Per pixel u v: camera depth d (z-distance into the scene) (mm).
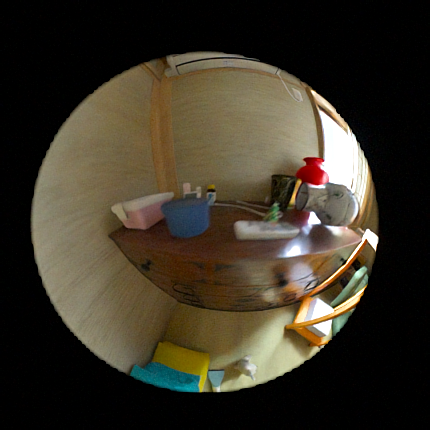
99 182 141
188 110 245
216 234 167
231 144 336
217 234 167
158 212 242
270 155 315
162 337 286
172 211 130
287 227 133
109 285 156
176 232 157
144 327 211
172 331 362
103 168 139
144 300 292
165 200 270
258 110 181
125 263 247
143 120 193
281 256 95
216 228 189
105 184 163
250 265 112
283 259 95
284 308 394
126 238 165
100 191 151
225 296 242
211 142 348
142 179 322
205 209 154
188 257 127
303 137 173
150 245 142
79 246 90
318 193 120
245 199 482
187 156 409
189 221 145
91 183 115
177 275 195
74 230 79
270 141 272
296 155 258
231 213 275
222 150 363
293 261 94
